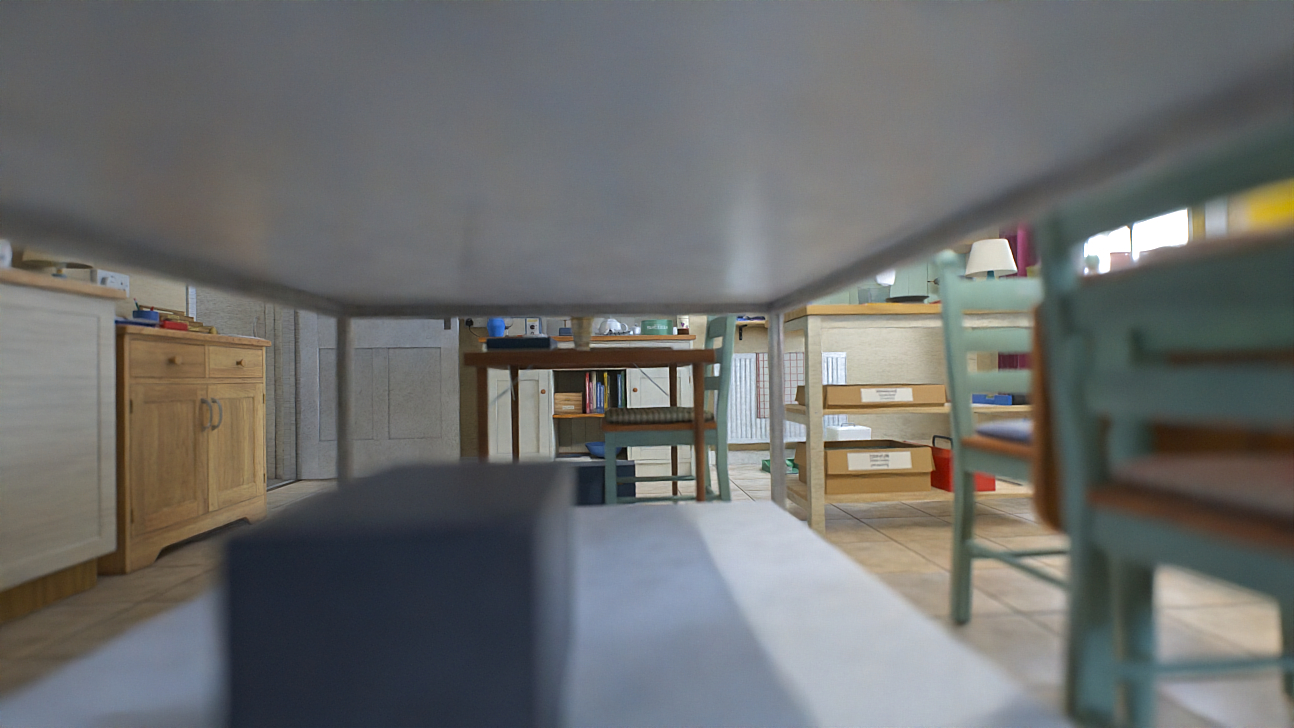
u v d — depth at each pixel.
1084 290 0.732
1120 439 0.866
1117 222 0.664
